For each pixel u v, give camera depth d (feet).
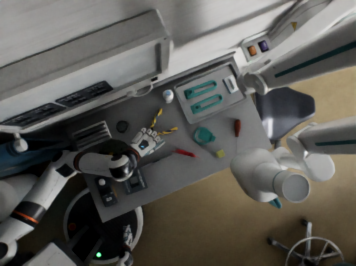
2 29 1.149
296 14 2.665
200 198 6.423
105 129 3.359
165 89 3.549
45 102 1.868
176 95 3.494
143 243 6.275
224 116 3.579
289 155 2.412
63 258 2.881
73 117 3.306
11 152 2.426
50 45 1.441
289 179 1.891
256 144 3.584
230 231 6.422
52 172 2.963
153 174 3.474
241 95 3.605
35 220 2.735
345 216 6.625
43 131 3.438
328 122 1.649
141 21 1.503
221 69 3.608
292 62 1.481
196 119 3.546
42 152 2.973
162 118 3.524
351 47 1.060
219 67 3.556
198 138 3.539
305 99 4.820
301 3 2.507
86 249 5.149
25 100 1.667
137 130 3.494
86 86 1.908
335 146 1.538
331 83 6.809
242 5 2.047
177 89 3.554
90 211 5.414
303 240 5.720
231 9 2.034
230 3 1.913
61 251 2.956
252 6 2.160
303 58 1.374
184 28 2.017
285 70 1.585
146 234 6.292
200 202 6.418
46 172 2.951
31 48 1.391
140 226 5.467
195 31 2.181
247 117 3.598
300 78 1.497
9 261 2.486
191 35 2.236
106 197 3.341
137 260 6.243
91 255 4.588
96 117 3.470
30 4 1.071
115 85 2.203
